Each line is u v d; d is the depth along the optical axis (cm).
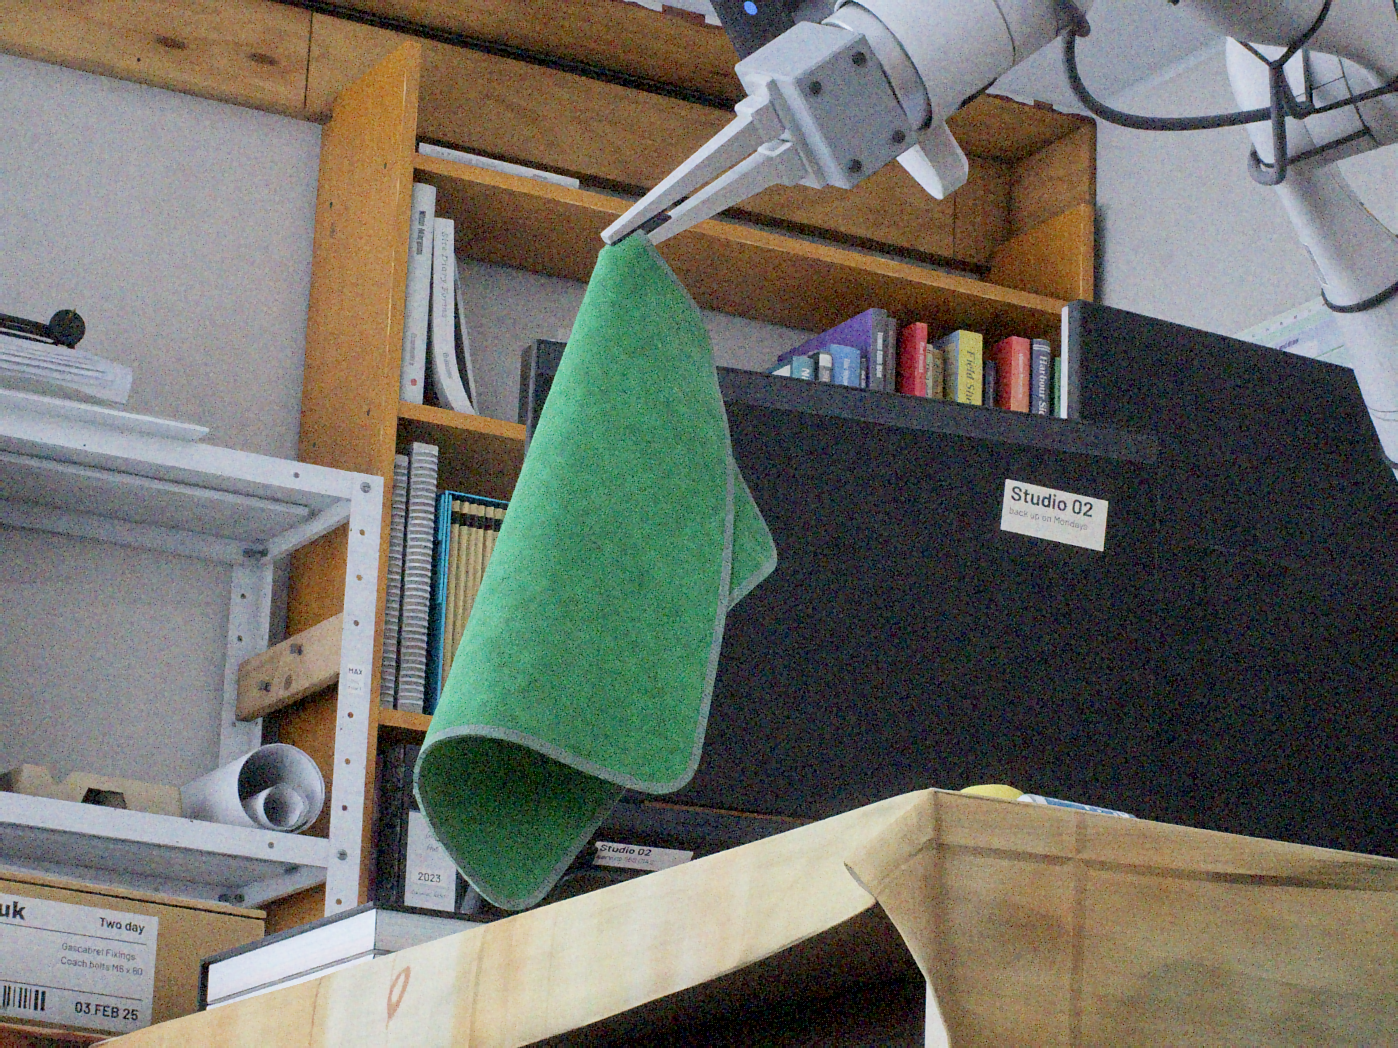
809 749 238.5
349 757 426.6
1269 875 135.7
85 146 467.5
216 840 417.2
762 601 239.3
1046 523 246.7
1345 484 273.6
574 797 180.1
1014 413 247.4
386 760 440.9
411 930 182.3
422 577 448.6
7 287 458.7
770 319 505.7
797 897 135.3
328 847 423.2
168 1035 186.1
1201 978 133.3
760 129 184.4
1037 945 130.7
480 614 175.4
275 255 476.5
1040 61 496.2
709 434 181.9
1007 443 246.9
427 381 458.8
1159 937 132.9
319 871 432.9
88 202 466.1
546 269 490.8
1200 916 133.9
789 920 135.2
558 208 469.8
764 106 184.2
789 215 508.2
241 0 476.8
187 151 473.9
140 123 471.7
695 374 183.2
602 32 490.0
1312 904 136.4
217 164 475.4
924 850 128.6
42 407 416.1
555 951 151.7
